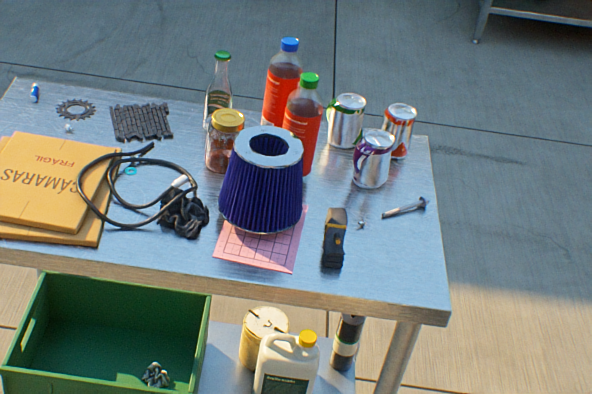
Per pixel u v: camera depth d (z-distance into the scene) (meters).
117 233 1.295
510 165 3.069
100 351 1.865
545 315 2.444
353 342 1.841
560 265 2.637
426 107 3.344
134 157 1.453
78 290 1.857
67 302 1.887
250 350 1.837
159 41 3.549
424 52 3.735
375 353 2.253
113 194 1.354
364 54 3.657
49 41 3.445
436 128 3.222
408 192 1.465
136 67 3.351
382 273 1.287
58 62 3.316
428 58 3.692
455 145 3.139
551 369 2.275
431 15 4.065
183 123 1.565
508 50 3.844
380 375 1.410
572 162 3.131
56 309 1.906
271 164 1.222
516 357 2.297
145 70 3.339
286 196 1.268
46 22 3.577
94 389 1.617
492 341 2.336
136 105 1.586
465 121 3.288
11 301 2.262
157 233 1.306
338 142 1.540
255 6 3.931
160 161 1.450
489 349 2.310
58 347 1.861
